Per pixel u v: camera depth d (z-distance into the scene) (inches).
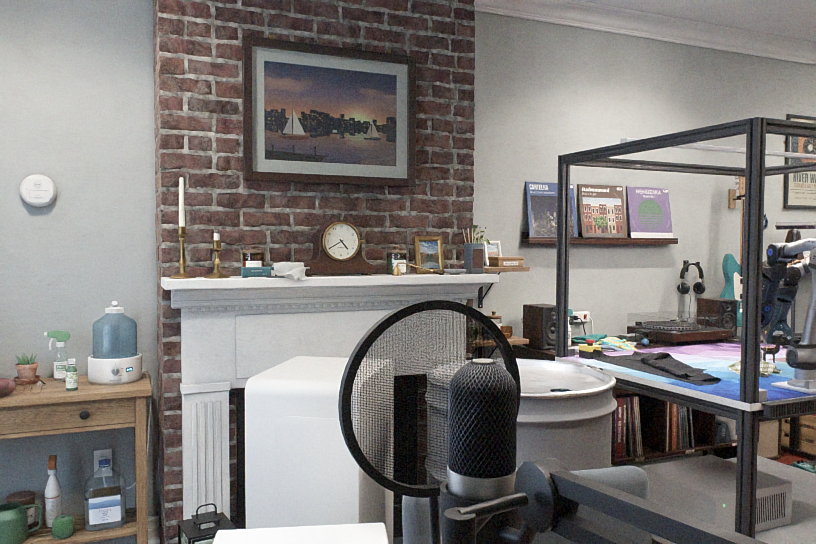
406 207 116.35
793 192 174.76
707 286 164.77
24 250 106.82
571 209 146.44
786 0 141.56
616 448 134.98
